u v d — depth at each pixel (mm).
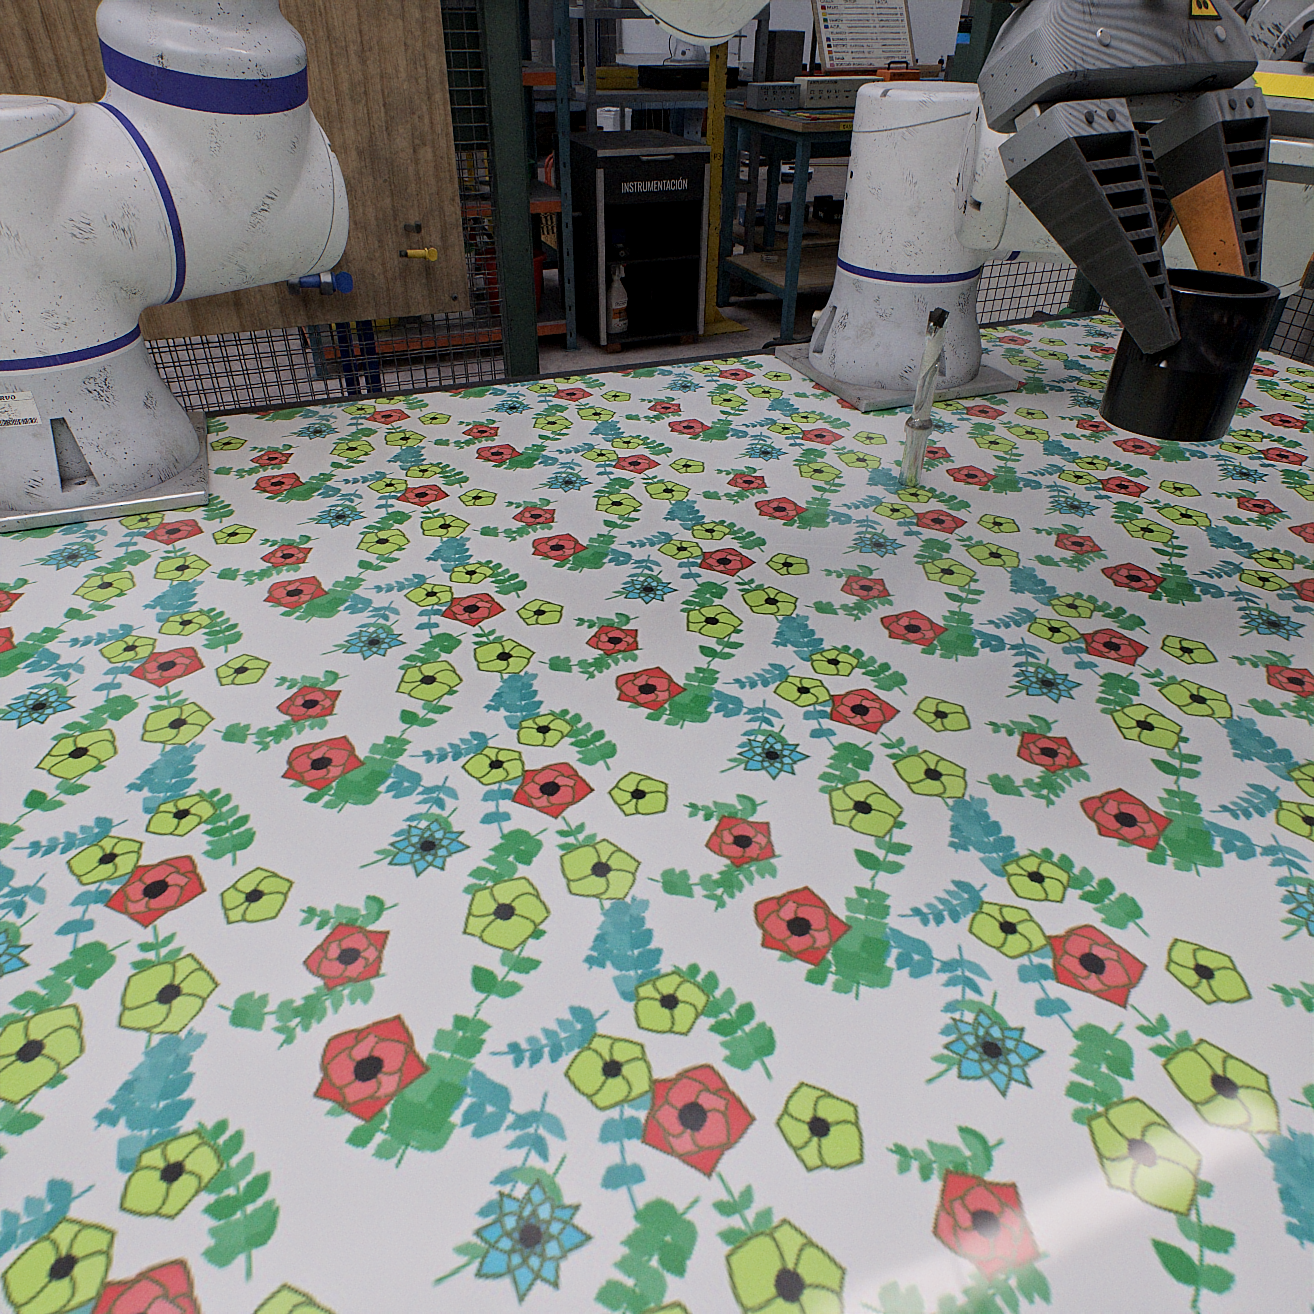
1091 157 352
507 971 437
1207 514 836
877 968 440
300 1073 394
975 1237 346
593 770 550
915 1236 346
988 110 341
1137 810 529
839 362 1071
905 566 753
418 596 707
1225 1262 340
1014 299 2522
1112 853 502
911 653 653
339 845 500
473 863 490
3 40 1223
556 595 710
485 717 589
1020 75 327
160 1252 339
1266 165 379
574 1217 349
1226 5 369
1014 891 480
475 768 550
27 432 762
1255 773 556
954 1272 336
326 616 682
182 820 513
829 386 1082
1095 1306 328
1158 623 689
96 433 784
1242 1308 329
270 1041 406
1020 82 328
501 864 490
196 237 796
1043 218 346
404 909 465
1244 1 604
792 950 448
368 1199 354
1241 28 372
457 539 781
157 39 724
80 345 758
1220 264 377
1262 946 454
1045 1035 413
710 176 3759
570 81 3721
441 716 590
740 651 652
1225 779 551
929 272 1001
